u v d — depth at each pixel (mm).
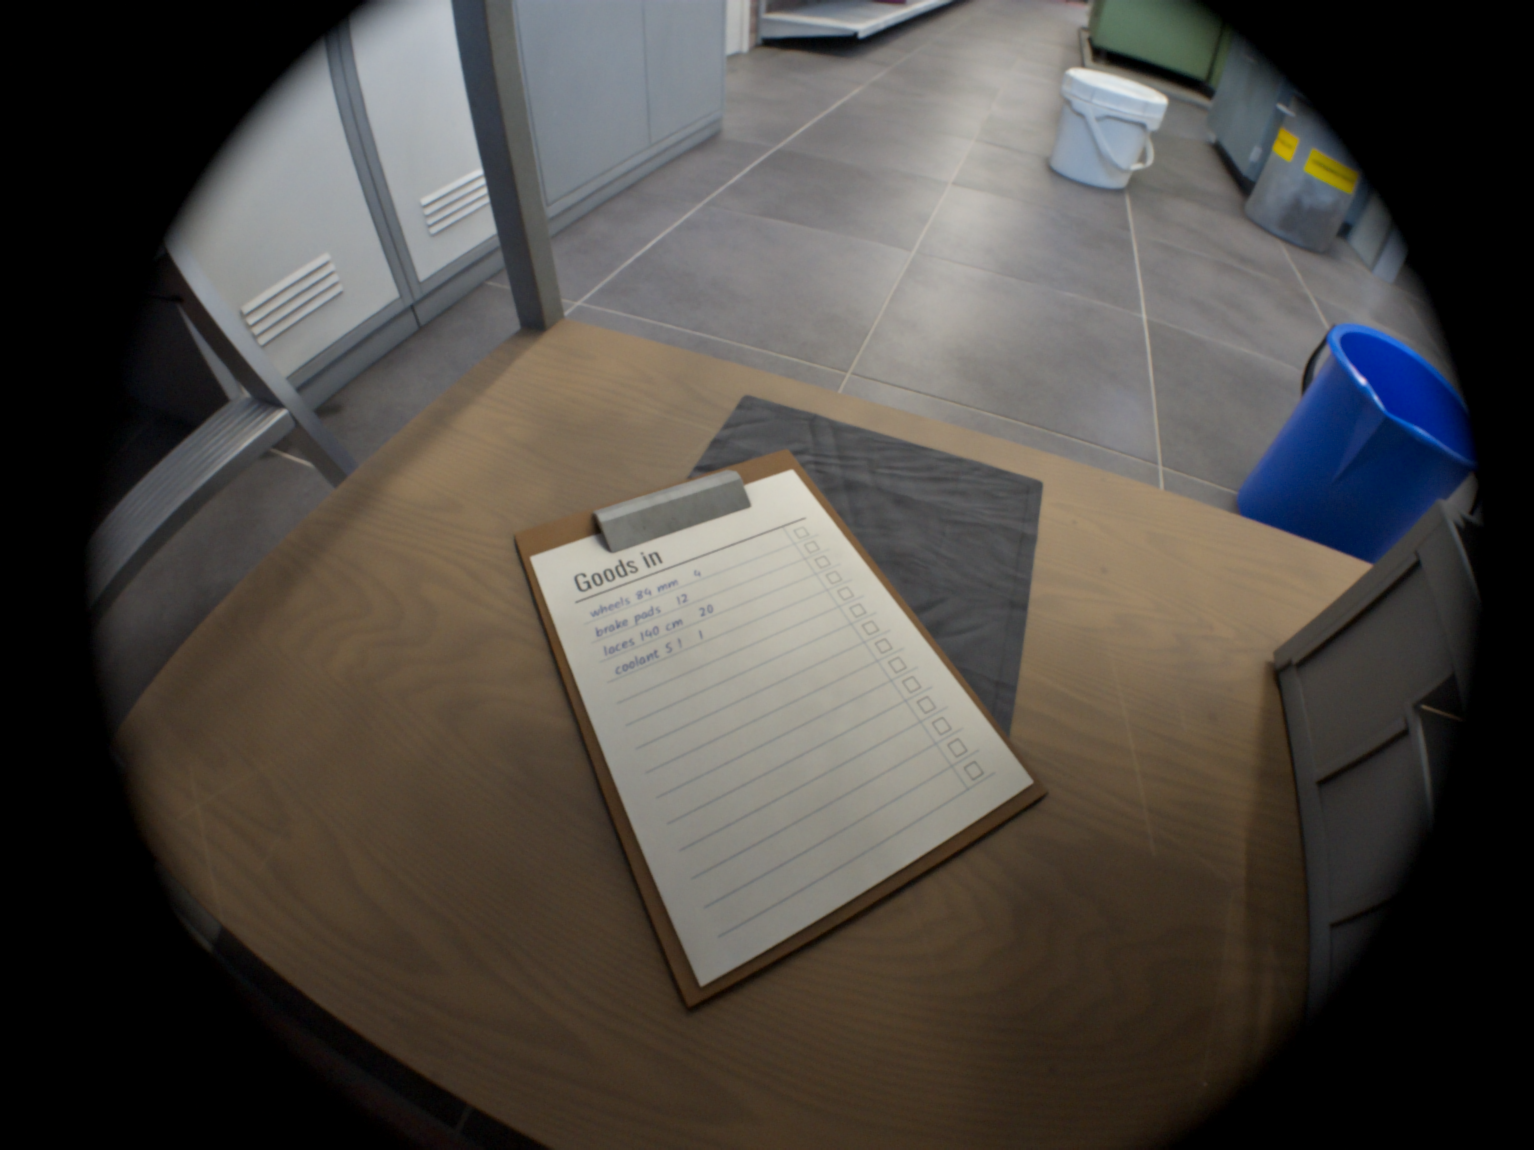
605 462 486
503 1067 245
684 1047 258
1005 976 284
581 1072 247
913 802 331
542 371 556
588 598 398
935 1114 245
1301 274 1476
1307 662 374
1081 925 300
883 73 2409
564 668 367
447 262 967
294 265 715
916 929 296
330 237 750
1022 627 414
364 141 737
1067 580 444
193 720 326
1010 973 285
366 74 688
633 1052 254
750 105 1915
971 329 1078
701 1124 239
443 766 329
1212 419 975
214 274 613
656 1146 231
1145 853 324
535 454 487
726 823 317
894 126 1871
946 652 398
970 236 1342
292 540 416
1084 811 338
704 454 499
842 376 958
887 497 481
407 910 281
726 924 287
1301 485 717
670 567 419
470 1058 245
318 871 286
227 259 622
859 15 2710
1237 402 1017
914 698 370
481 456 481
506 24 403
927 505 478
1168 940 295
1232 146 1945
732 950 280
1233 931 298
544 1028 257
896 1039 265
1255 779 354
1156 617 428
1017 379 991
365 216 789
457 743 338
